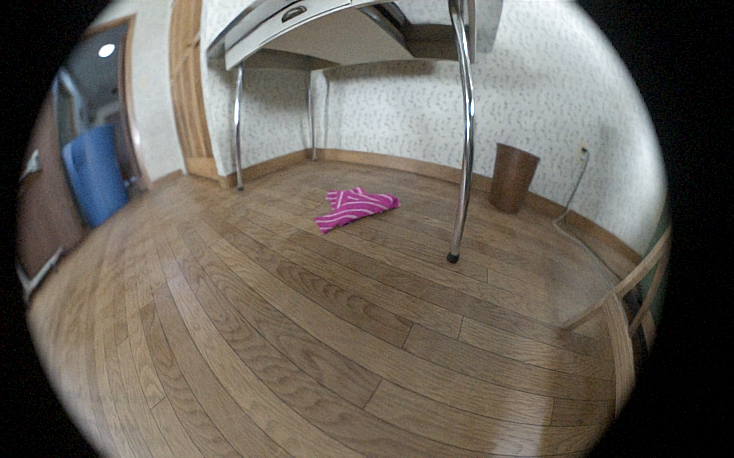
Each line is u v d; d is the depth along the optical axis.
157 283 0.362
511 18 0.235
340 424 0.173
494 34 0.268
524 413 0.117
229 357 0.245
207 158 1.010
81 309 0.193
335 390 0.216
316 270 0.419
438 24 0.341
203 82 0.601
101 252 0.464
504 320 0.270
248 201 0.755
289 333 0.294
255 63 0.614
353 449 0.142
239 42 0.425
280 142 1.106
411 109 0.832
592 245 0.390
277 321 0.312
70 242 0.473
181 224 0.628
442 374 0.218
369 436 0.157
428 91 0.729
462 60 0.224
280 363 0.248
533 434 0.076
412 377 0.223
